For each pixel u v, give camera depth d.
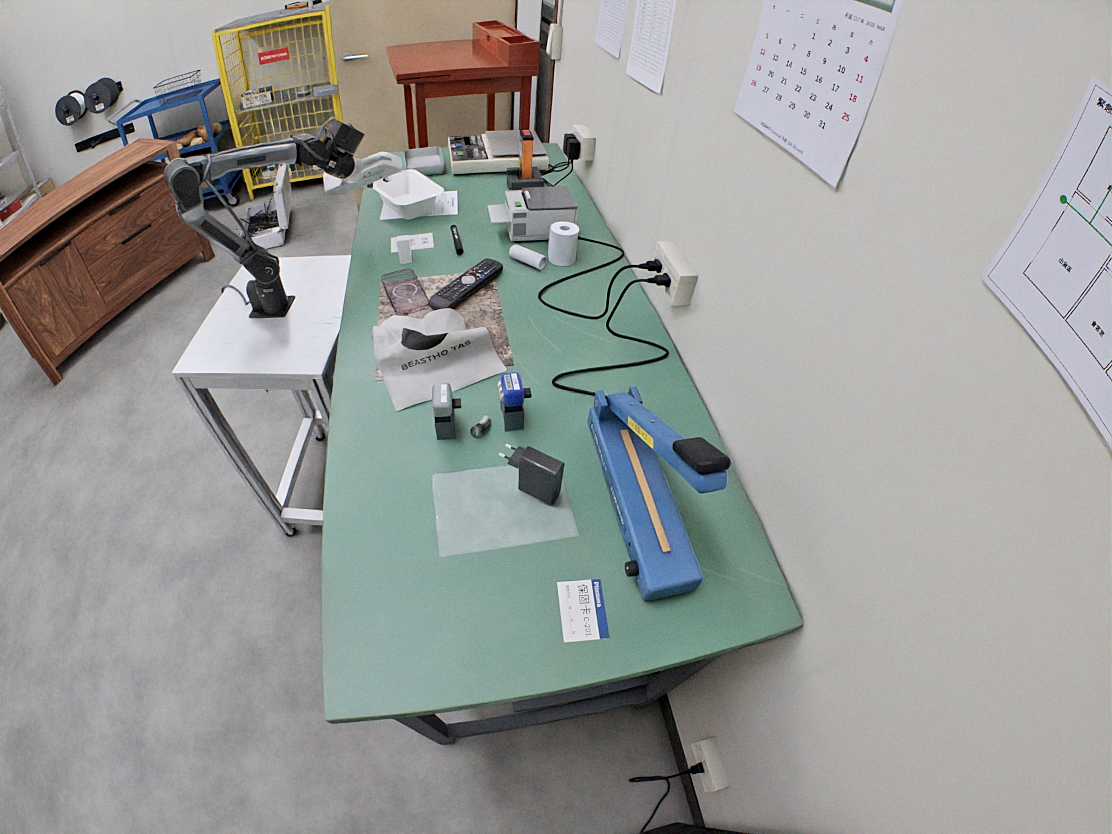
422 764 1.188
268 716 1.208
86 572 1.367
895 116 0.391
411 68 1.642
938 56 0.313
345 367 0.905
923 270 0.412
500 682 0.591
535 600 0.664
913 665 0.460
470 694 0.579
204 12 2.222
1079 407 0.268
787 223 0.610
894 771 0.470
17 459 1.600
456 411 0.857
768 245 0.661
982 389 0.366
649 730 1.289
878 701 0.514
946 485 0.418
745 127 0.649
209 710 1.184
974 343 0.368
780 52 0.525
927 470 0.442
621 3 0.948
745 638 0.643
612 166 1.213
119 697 1.137
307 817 1.050
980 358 0.363
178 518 1.559
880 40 0.371
